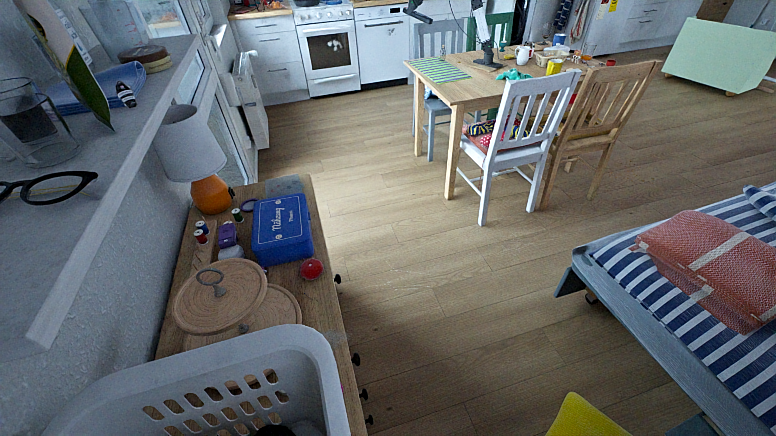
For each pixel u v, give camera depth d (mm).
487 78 2044
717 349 1012
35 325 230
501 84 1963
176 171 938
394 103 3651
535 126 1784
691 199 2266
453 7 3571
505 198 2355
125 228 772
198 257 908
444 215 2246
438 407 1367
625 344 1532
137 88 552
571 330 1594
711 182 2395
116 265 710
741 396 938
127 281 735
